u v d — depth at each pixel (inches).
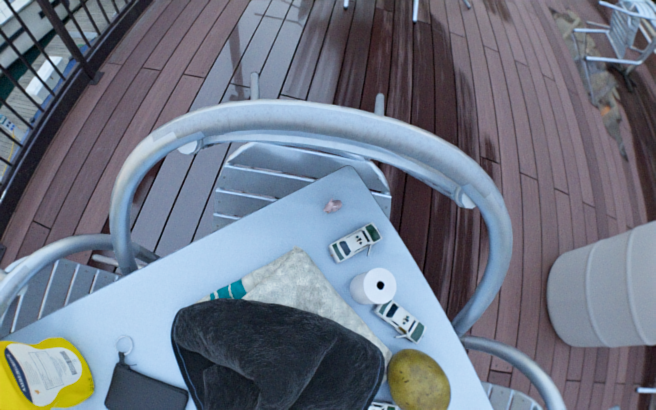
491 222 9.92
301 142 10.54
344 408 11.02
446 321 13.63
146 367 13.34
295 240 15.49
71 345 13.34
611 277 25.41
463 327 13.78
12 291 11.81
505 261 10.69
